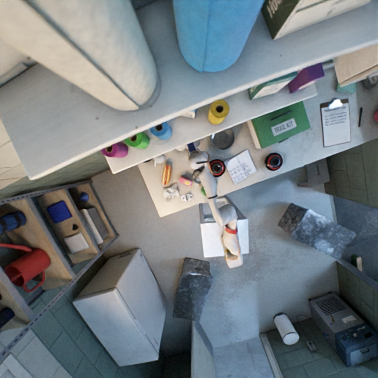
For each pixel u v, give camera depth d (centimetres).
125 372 189.9
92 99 28.6
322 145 111.4
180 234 227.5
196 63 25.1
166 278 244.3
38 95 28.6
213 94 28.0
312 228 184.0
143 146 60.7
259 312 255.0
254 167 115.0
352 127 107.9
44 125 29.8
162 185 121.0
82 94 28.5
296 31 25.3
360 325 183.2
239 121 62.1
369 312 188.0
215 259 234.8
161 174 119.2
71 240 172.1
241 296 248.4
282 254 230.6
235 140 112.6
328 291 243.8
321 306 226.4
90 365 153.7
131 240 231.8
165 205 124.3
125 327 160.5
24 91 28.5
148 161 110.9
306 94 59.1
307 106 106.2
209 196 78.1
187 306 212.8
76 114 29.3
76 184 182.9
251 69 26.9
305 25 24.4
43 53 12.0
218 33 18.2
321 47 25.7
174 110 28.8
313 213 180.0
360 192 155.9
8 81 28.4
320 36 25.3
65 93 28.5
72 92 28.4
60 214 165.7
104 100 24.0
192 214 220.6
